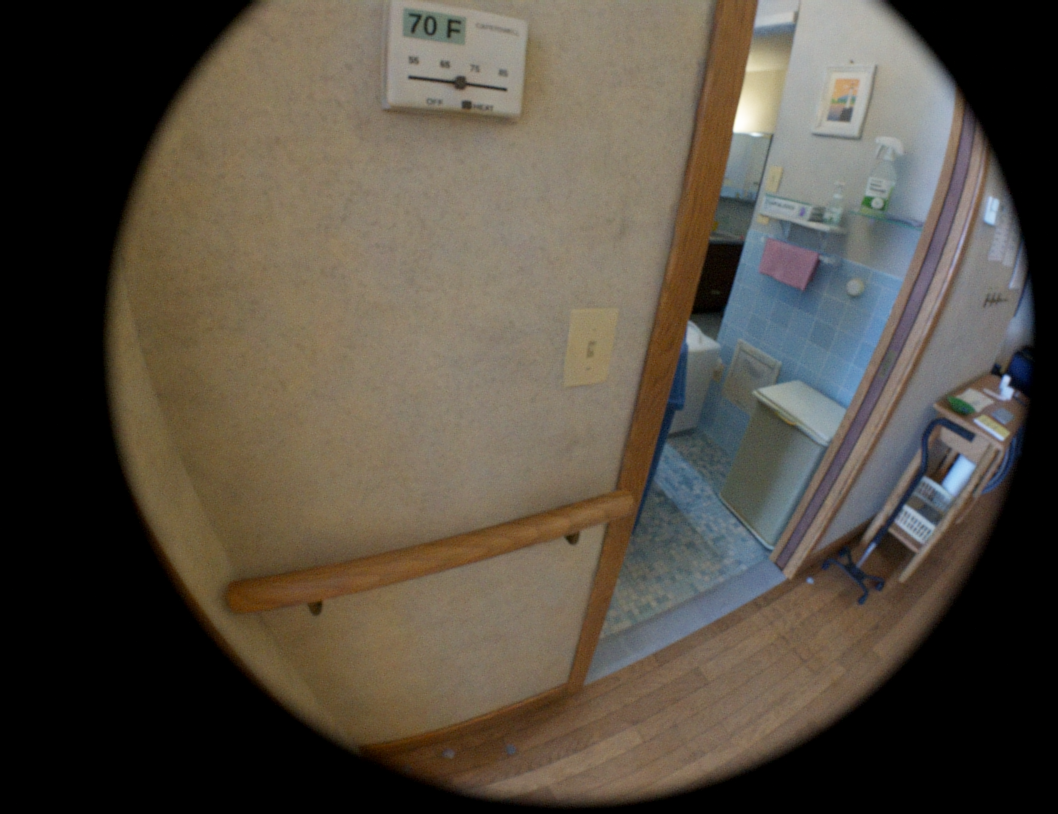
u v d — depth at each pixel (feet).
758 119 12.040
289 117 0.980
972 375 5.129
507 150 1.269
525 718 3.276
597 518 1.911
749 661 3.901
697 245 1.717
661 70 1.357
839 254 5.076
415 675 2.369
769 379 6.253
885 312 4.597
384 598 1.926
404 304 1.345
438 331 1.439
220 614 1.221
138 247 0.923
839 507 4.369
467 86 1.063
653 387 1.998
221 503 1.346
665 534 5.413
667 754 3.052
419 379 1.490
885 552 5.303
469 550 1.652
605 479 2.236
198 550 1.201
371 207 1.174
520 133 1.262
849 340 5.053
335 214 1.139
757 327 6.397
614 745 3.120
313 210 1.108
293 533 1.537
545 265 1.505
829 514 4.355
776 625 4.292
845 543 5.449
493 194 1.312
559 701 3.447
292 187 1.058
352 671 2.097
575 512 1.884
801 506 4.675
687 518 5.706
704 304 13.399
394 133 1.113
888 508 5.026
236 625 1.334
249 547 1.473
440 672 2.468
